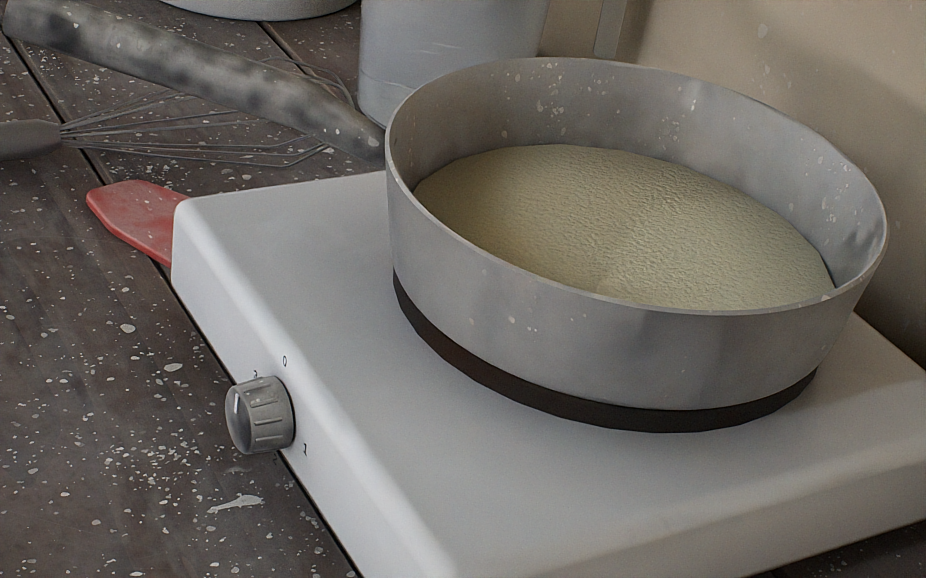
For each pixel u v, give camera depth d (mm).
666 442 562
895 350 637
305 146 835
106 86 860
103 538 565
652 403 554
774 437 574
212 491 594
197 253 638
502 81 676
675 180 687
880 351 634
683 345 535
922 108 719
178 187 780
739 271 627
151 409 630
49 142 761
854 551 619
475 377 576
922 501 605
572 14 955
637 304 524
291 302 603
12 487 580
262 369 594
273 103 597
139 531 570
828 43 765
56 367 644
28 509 572
